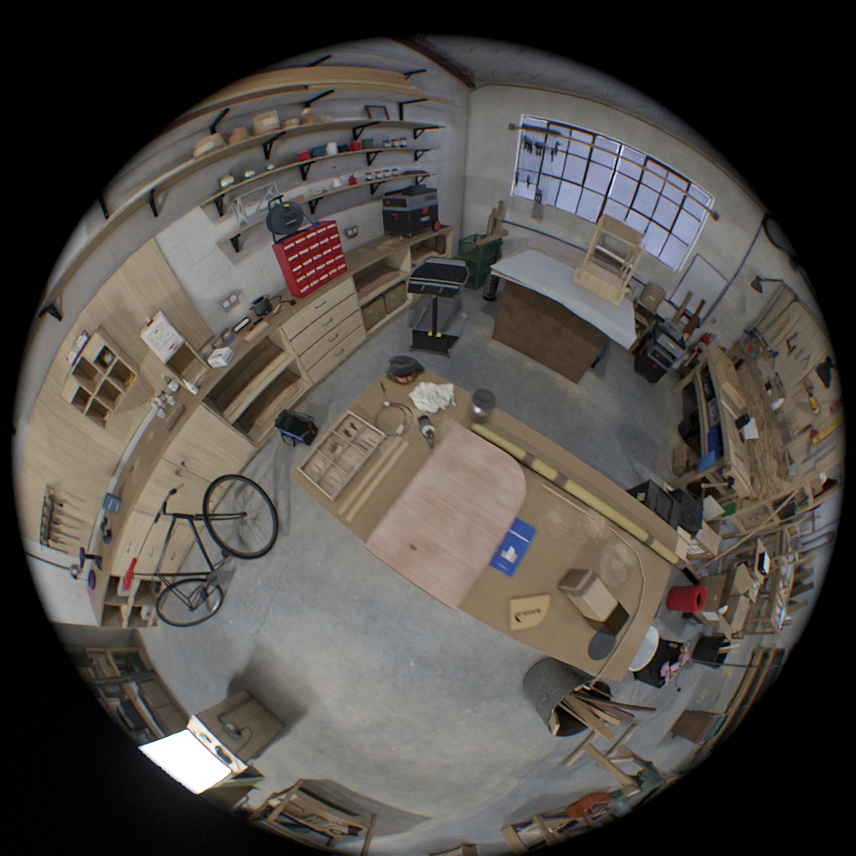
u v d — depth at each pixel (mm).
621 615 570
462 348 2460
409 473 956
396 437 1021
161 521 1139
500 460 924
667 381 2406
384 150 1105
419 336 2328
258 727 726
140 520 935
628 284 1868
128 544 823
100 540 660
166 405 1161
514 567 796
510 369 2342
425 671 1277
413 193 1531
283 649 1284
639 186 970
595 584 633
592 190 1459
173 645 1049
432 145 1394
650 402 2226
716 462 1160
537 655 1290
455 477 897
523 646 1333
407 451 995
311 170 959
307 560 1607
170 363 1079
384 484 938
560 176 1538
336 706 1101
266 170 666
